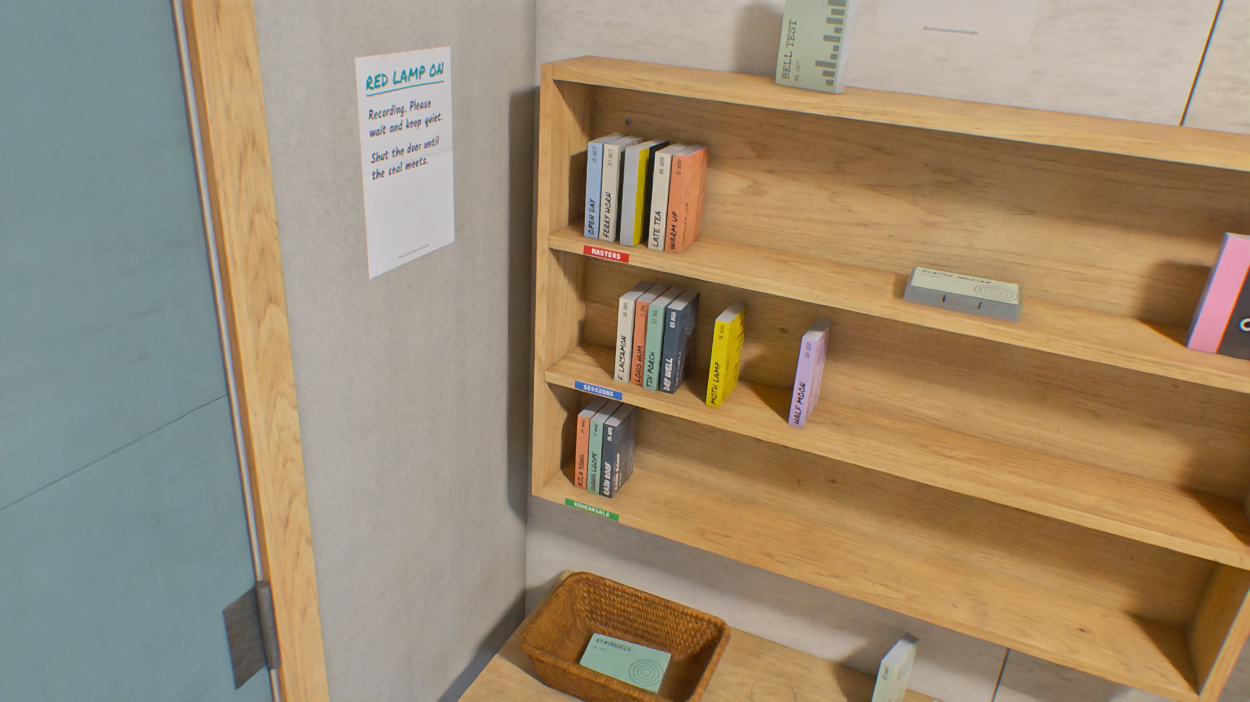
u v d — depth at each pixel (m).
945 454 0.970
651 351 1.043
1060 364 0.944
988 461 0.963
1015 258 0.924
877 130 0.933
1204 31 0.796
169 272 0.657
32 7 0.525
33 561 0.609
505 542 1.308
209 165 0.661
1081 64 0.844
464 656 1.269
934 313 0.872
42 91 0.542
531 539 1.379
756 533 1.110
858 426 1.016
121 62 0.585
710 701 1.142
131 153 0.606
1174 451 0.929
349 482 0.921
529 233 1.157
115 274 0.616
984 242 0.931
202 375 0.708
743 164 1.007
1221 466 0.916
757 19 0.952
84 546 0.644
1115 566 1.001
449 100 0.928
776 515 1.148
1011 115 0.818
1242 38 0.787
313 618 0.898
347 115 0.793
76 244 0.585
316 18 0.733
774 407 1.045
